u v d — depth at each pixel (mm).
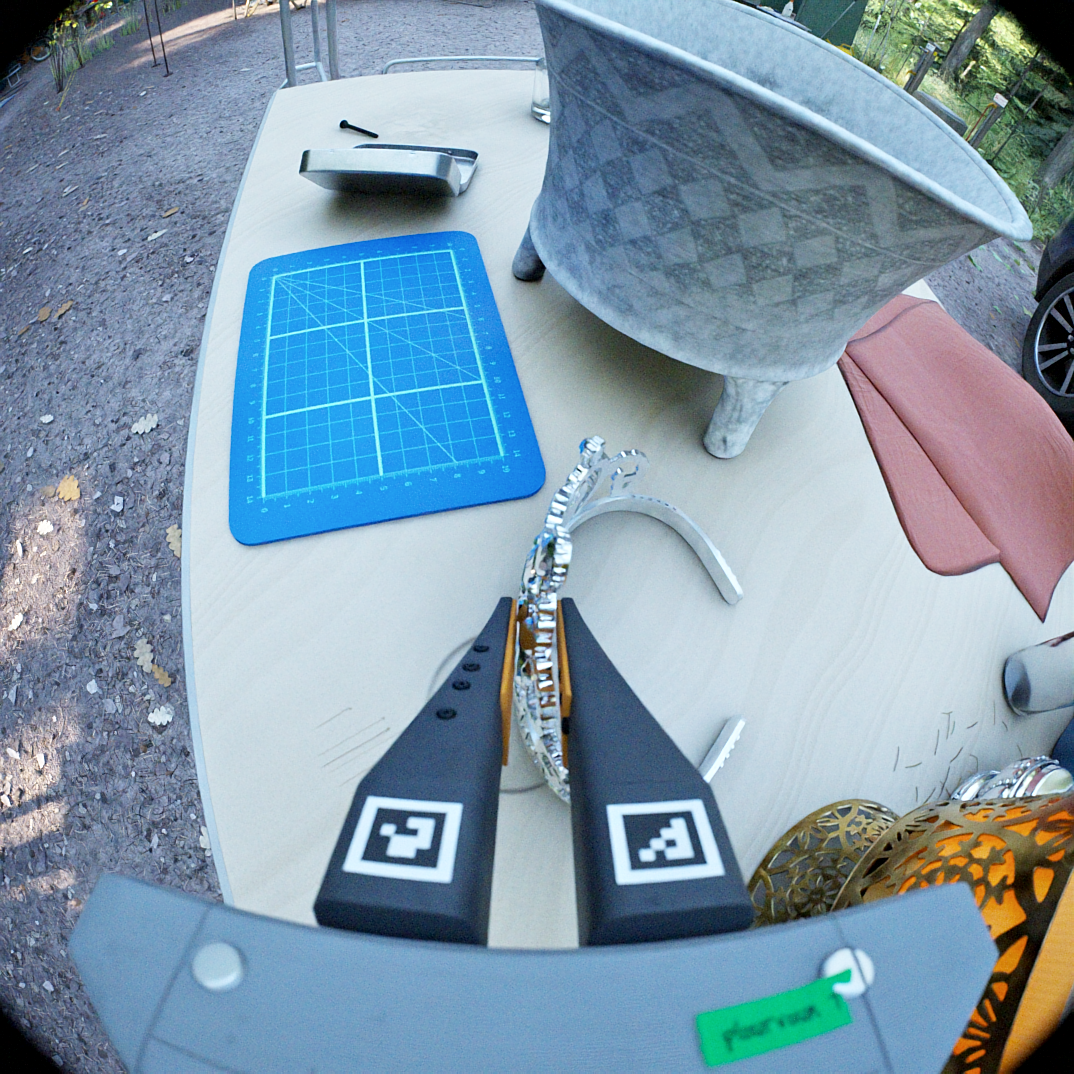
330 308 237
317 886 147
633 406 240
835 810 174
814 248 123
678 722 187
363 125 327
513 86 389
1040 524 247
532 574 139
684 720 188
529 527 209
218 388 215
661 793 67
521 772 173
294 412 212
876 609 218
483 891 58
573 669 106
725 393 208
